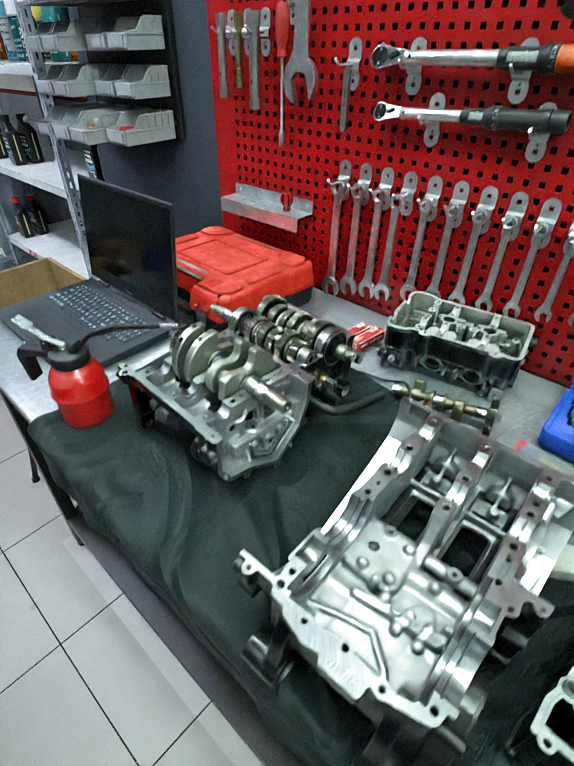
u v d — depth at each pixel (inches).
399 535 19.73
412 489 23.20
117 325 25.55
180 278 42.58
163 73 48.64
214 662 44.45
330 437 29.67
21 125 84.87
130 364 36.49
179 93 49.98
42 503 67.87
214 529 24.11
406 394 31.92
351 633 16.89
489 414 28.37
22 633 52.72
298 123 39.94
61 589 57.12
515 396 33.22
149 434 29.95
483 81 28.78
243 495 25.93
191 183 56.32
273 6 36.33
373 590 18.02
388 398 32.94
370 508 19.30
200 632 21.99
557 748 14.04
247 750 43.93
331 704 17.61
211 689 42.54
